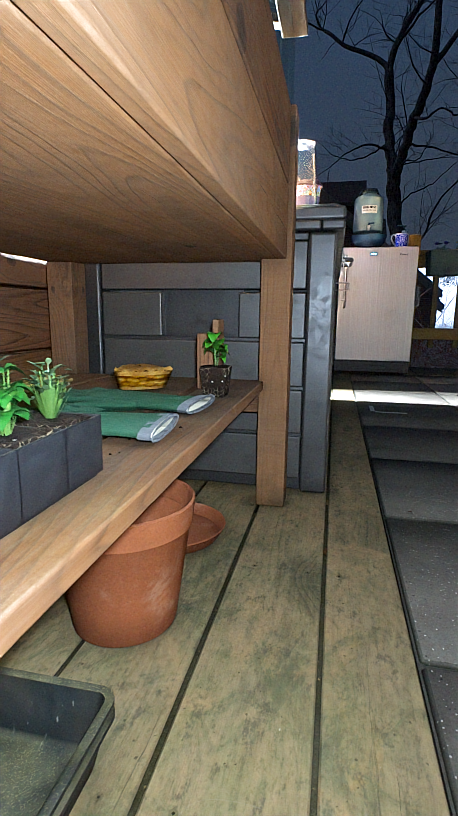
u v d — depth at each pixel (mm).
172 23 268
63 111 257
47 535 290
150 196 442
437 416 1962
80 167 356
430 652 584
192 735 464
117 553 535
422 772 429
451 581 741
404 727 476
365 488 1134
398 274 3136
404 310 3168
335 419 1883
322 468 1080
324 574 761
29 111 258
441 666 566
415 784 418
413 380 3064
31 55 202
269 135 633
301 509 1007
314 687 526
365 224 3391
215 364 781
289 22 840
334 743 457
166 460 441
